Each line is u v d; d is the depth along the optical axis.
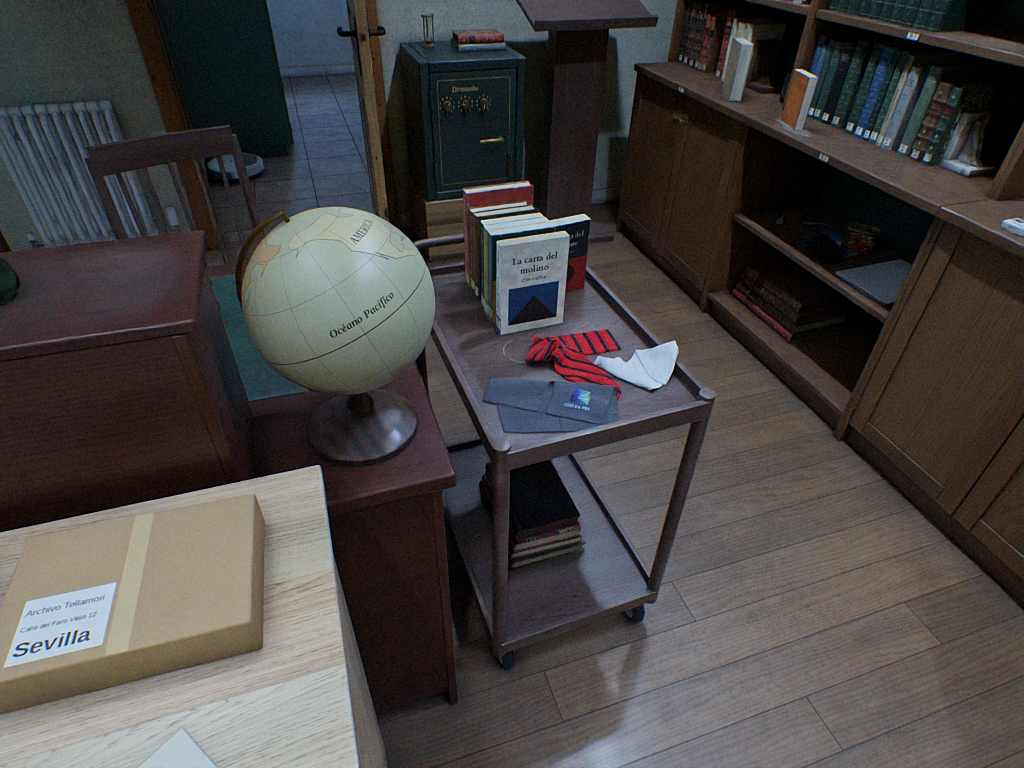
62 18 2.387
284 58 5.762
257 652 0.589
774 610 1.584
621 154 3.491
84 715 0.542
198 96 3.790
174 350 0.657
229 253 3.053
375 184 2.364
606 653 1.487
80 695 0.555
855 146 1.938
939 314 1.658
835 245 2.117
